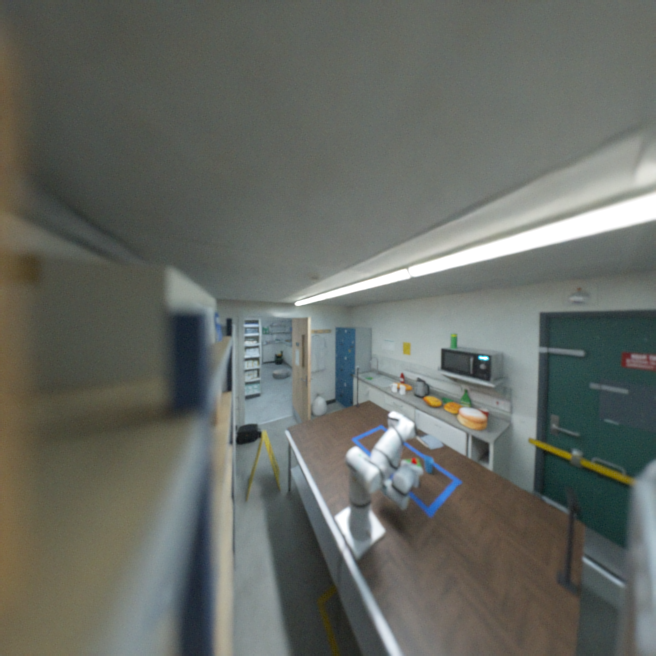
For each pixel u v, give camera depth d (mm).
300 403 2957
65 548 85
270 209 532
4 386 70
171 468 135
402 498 970
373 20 189
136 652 69
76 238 563
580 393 1346
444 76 234
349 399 3431
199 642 220
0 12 178
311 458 1479
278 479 1954
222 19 189
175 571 207
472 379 1663
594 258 902
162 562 96
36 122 287
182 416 209
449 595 719
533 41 200
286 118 288
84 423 192
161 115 283
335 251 855
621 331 1191
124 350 328
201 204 508
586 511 1308
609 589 1130
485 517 1015
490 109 270
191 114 282
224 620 513
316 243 767
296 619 1052
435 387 2355
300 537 1475
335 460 1457
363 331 3376
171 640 268
